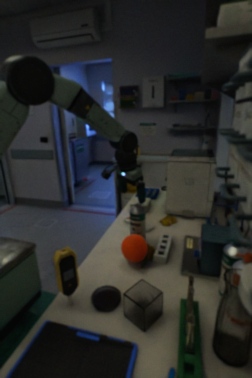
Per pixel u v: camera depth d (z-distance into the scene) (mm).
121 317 629
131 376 487
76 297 703
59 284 632
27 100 485
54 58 3022
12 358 532
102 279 776
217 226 808
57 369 494
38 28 2763
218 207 1319
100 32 2745
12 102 478
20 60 451
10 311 594
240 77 283
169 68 2644
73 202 3859
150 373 492
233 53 578
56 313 649
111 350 530
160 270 811
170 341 559
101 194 4252
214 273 751
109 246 968
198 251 833
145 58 2690
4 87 463
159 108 2809
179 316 626
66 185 3740
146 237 1028
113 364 501
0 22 3065
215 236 744
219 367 499
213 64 812
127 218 1169
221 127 2391
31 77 471
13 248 644
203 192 1144
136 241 789
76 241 2703
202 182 1131
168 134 2869
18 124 500
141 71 2745
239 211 1123
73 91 545
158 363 511
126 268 827
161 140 2917
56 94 526
